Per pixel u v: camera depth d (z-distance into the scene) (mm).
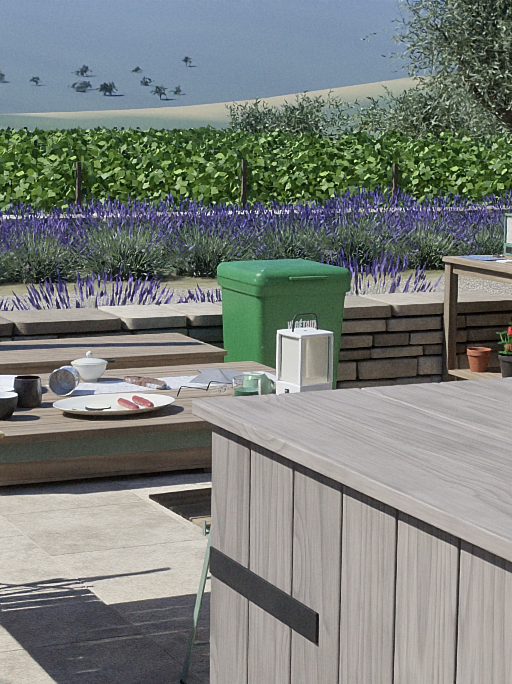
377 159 24633
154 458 6998
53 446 4387
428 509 1560
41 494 6712
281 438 1853
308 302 7245
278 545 1911
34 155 24775
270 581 1937
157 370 5330
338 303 7311
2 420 4477
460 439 1860
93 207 15805
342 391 2156
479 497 1589
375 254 15554
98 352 6951
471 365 8182
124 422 4472
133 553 5863
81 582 5512
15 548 5907
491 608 1501
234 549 2028
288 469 1877
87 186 22634
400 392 2154
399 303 8172
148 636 4963
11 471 6733
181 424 4488
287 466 1879
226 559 2043
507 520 1503
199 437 4567
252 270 7183
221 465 2052
